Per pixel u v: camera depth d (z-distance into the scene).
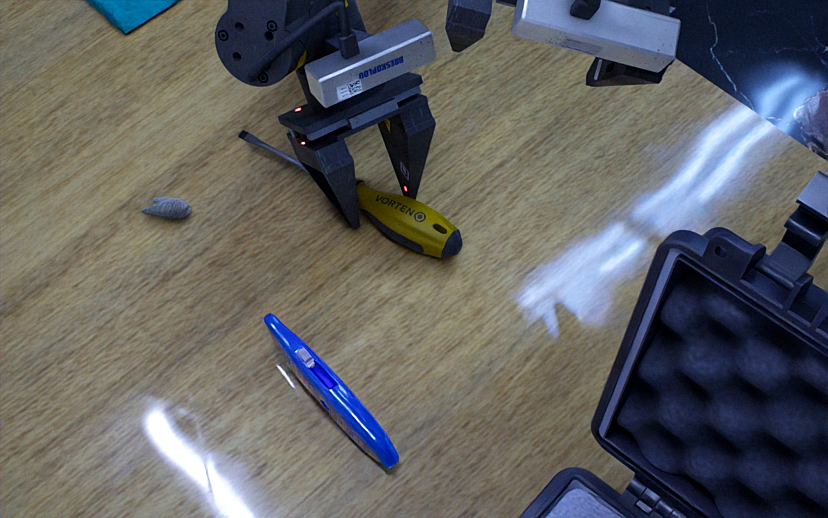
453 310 0.986
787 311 0.580
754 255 0.578
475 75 1.109
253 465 0.924
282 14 0.836
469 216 1.031
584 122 1.078
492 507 0.900
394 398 0.948
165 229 1.036
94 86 1.119
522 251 1.012
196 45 1.140
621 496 0.754
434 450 0.925
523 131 1.075
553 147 1.065
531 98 1.094
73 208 1.050
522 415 0.937
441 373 0.957
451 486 0.909
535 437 0.927
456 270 1.005
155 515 0.906
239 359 0.970
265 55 0.848
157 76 1.122
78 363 0.973
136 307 0.998
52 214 1.048
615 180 1.045
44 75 1.128
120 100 1.109
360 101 0.935
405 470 0.917
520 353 0.964
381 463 0.907
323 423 0.939
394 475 0.915
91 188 1.060
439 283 0.999
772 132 1.065
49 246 1.031
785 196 1.030
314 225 1.032
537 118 1.082
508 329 0.975
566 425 0.931
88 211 1.048
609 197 1.036
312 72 0.853
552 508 0.752
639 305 0.652
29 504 0.914
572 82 1.101
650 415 0.719
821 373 0.593
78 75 1.126
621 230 1.019
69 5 1.171
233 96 1.107
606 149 1.062
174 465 0.926
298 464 0.923
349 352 0.970
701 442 0.704
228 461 0.926
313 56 0.901
